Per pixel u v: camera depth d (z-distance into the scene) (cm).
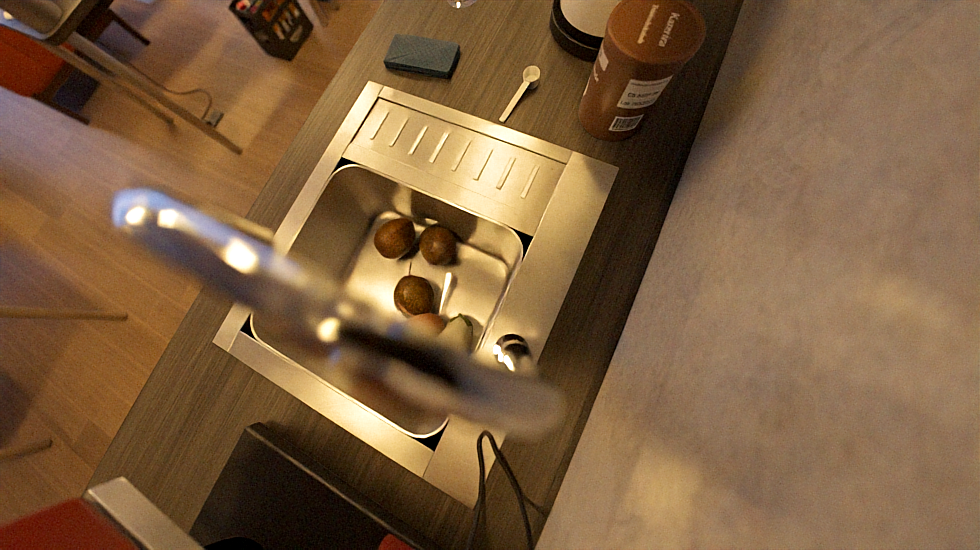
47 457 136.4
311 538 31.3
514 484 32.7
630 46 28.8
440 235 48.6
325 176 44.4
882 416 9.9
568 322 36.4
